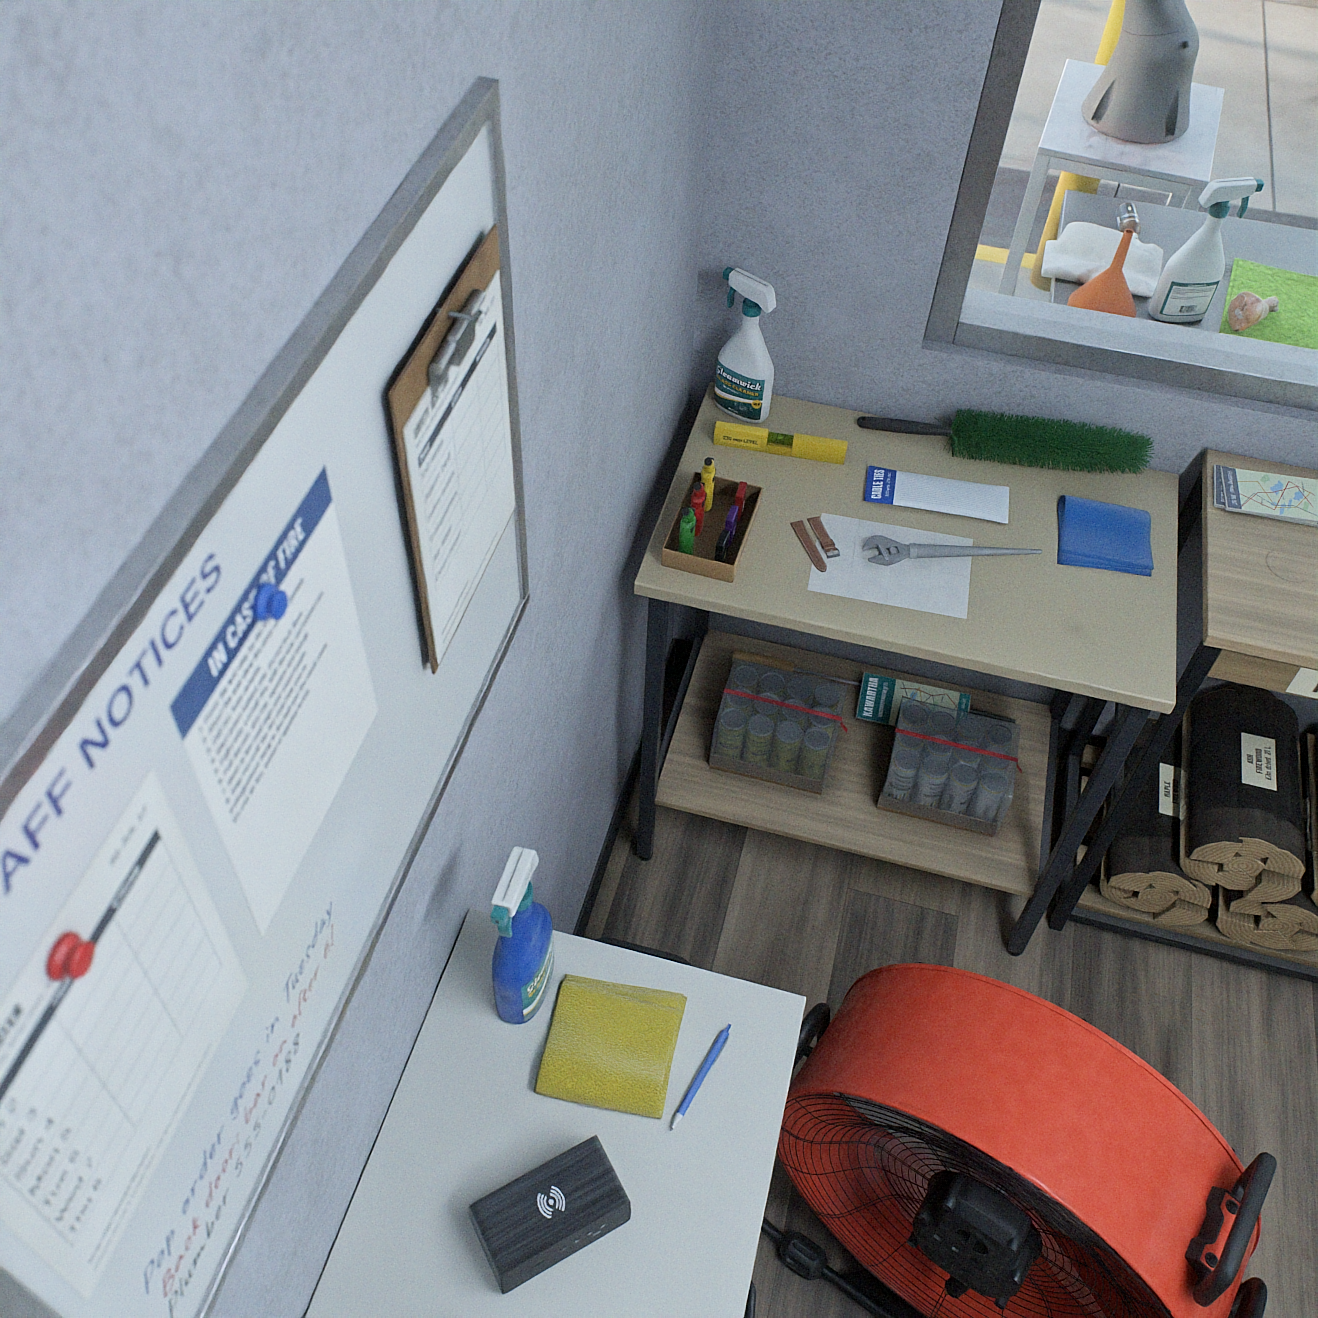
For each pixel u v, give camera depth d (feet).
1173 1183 5.473
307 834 3.346
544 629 5.616
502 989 4.839
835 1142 7.112
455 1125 4.817
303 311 2.781
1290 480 7.144
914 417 7.760
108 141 2.033
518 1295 4.469
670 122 5.863
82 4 1.912
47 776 2.174
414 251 3.197
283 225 2.619
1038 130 15.456
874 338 7.427
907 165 6.628
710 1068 4.990
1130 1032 8.342
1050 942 8.715
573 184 4.564
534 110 3.981
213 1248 3.375
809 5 6.179
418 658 3.908
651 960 5.261
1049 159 9.729
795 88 6.485
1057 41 16.879
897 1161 7.009
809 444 7.365
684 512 6.602
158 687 2.457
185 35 2.169
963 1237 5.884
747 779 8.566
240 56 2.341
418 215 3.123
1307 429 7.163
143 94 2.093
